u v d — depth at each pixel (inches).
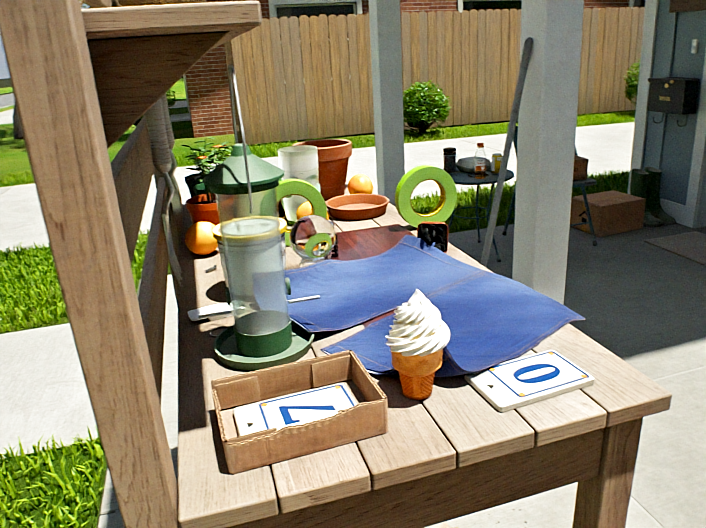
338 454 21.29
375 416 21.82
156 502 18.74
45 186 14.74
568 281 124.62
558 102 71.50
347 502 21.50
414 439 21.88
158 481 18.51
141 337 17.61
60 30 13.71
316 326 30.12
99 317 16.25
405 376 23.98
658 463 69.43
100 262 15.77
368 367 26.74
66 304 15.87
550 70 69.76
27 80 13.84
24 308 123.01
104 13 15.41
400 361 23.48
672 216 160.67
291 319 30.63
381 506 22.06
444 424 22.65
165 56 18.11
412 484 22.16
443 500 22.93
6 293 133.53
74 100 14.30
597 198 156.01
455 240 155.25
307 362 24.88
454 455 21.10
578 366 26.11
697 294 114.56
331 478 20.09
